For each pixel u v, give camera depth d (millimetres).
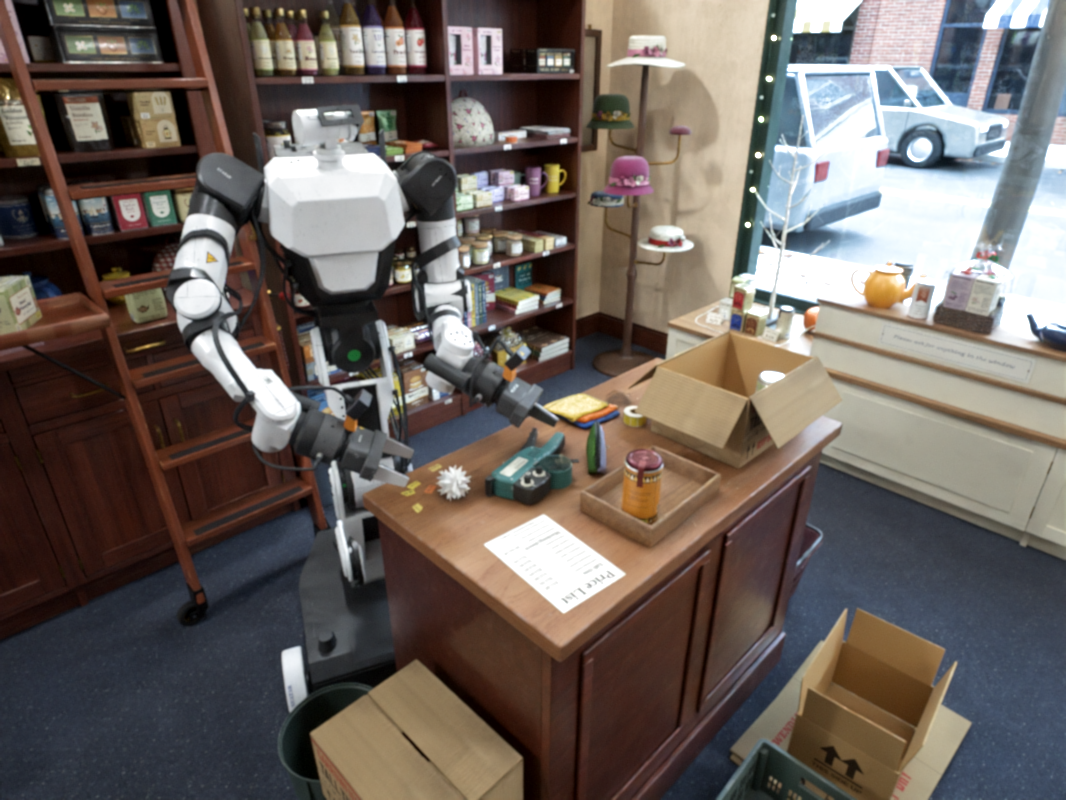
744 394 1714
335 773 1156
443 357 1387
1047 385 2233
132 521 2162
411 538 1238
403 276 2830
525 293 3500
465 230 3270
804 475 1599
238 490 2392
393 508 1295
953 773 1664
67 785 1622
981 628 2092
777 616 1821
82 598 2141
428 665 1398
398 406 1654
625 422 1600
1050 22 3900
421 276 1587
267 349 2054
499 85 3189
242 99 2213
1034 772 1668
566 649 1006
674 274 3805
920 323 2443
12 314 1563
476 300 3206
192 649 1997
